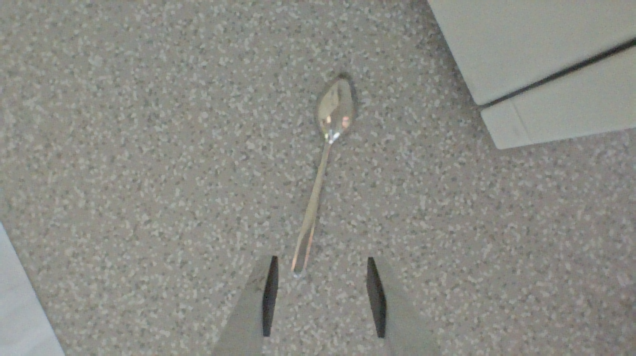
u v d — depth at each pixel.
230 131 0.315
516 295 0.317
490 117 0.288
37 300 0.315
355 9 0.315
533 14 0.200
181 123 0.315
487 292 0.317
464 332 0.317
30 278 0.315
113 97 0.315
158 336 0.316
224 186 0.316
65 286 0.315
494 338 0.317
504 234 0.316
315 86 0.316
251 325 0.114
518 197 0.316
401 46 0.316
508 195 0.316
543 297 0.317
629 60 0.161
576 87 0.195
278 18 0.315
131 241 0.315
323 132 0.309
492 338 0.317
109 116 0.315
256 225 0.316
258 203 0.316
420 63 0.316
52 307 0.315
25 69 0.315
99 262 0.315
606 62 0.172
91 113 0.315
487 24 0.241
